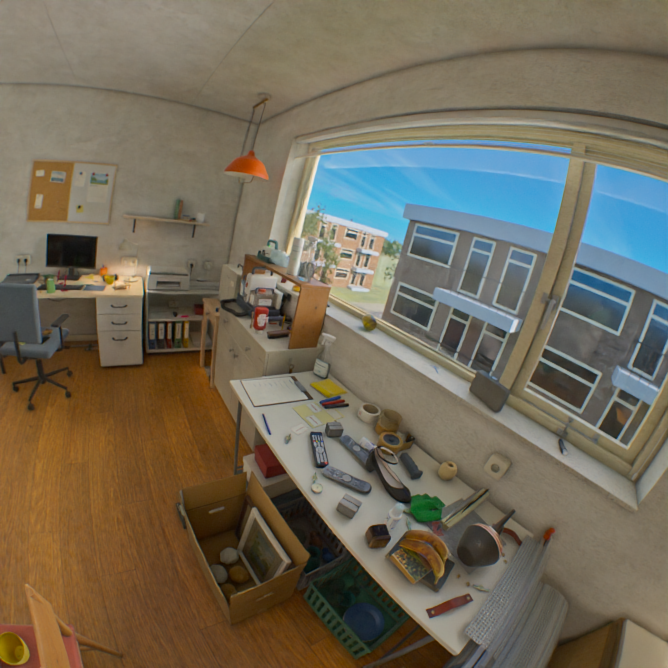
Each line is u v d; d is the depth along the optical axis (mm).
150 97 1879
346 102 1580
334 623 837
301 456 1018
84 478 1159
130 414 1793
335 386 1564
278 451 1011
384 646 818
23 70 807
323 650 772
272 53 1239
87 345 2334
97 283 2094
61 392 1654
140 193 2276
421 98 1154
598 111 584
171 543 1069
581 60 558
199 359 2842
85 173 1827
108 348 2096
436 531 776
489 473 957
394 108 1291
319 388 1486
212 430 1962
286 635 811
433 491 974
